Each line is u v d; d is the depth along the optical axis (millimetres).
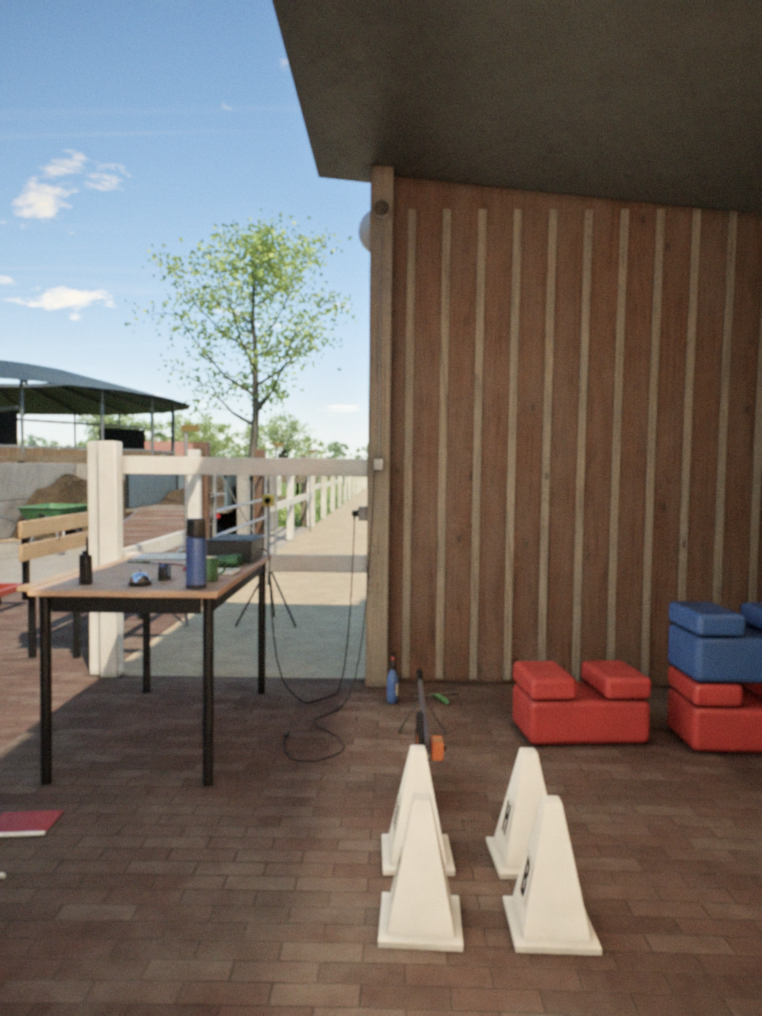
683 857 2317
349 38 2755
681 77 2771
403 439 4063
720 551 4058
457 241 3996
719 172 3518
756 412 4011
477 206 3983
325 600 6597
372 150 3692
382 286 3899
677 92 2874
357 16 2617
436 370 4038
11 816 2530
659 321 3993
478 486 4063
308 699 3803
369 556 3912
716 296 3987
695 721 3151
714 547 4060
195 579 2747
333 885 2132
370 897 2076
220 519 12220
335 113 3350
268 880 2155
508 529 4074
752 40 2517
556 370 4025
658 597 4087
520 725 3339
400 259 4007
